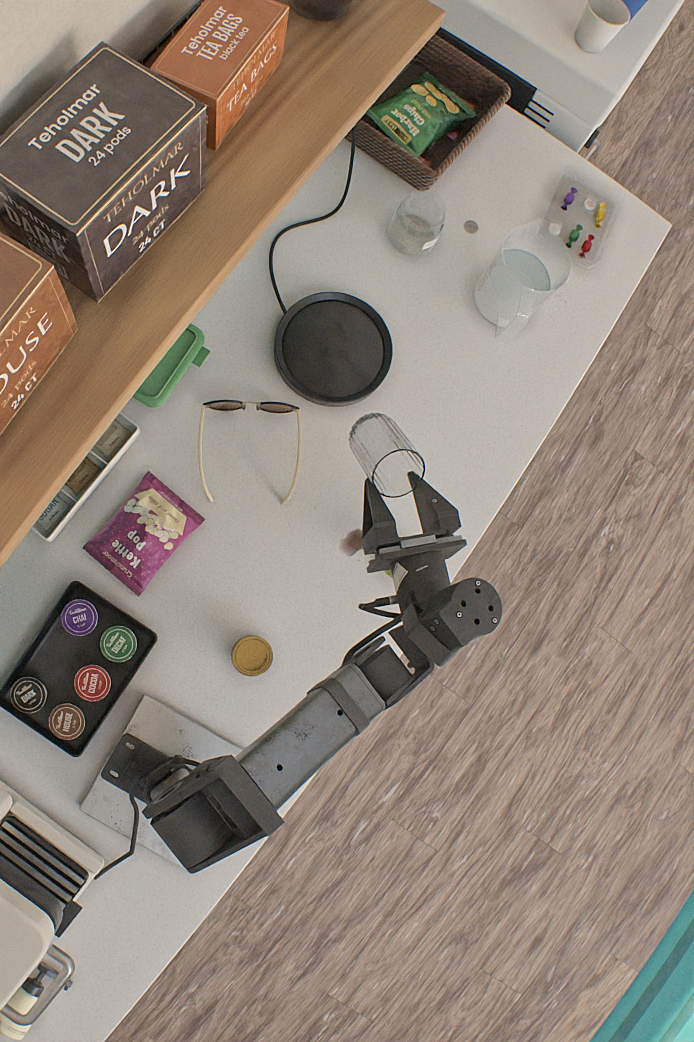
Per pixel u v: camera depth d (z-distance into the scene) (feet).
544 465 7.128
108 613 3.975
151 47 2.388
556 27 3.961
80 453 2.291
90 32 2.068
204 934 6.627
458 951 6.604
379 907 6.657
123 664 3.946
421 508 3.133
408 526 4.042
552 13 3.974
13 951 2.821
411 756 6.819
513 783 6.788
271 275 4.161
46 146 1.936
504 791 6.780
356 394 4.064
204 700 3.937
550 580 7.004
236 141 2.396
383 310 4.178
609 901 6.649
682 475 7.126
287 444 4.089
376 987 6.566
